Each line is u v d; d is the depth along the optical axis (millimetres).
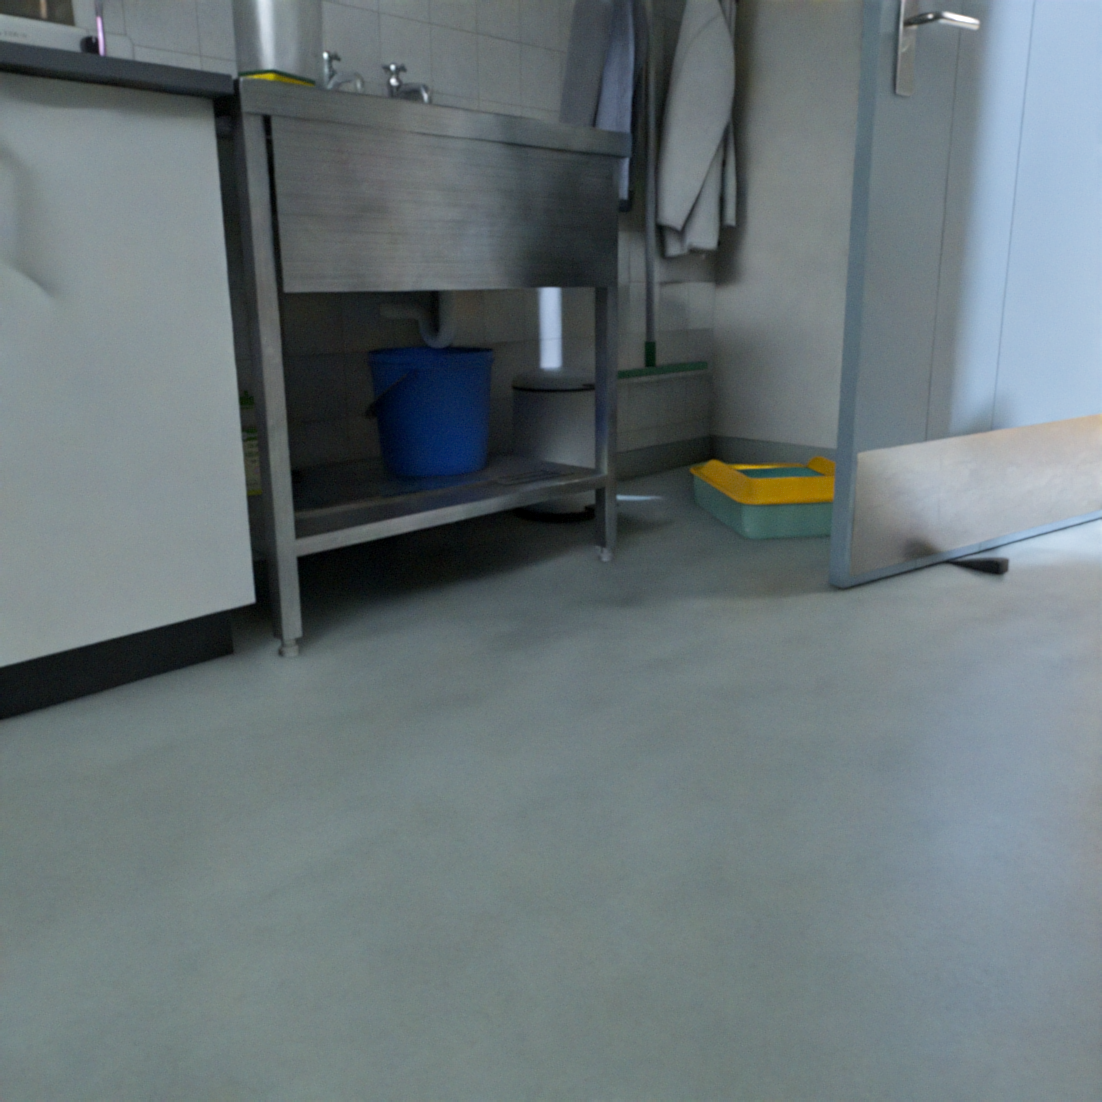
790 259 3241
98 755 1392
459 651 1767
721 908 1041
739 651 1754
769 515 2475
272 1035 872
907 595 2054
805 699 1553
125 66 1377
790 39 3108
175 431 1552
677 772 1327
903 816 1215
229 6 2101
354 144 1654
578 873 1104
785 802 1249
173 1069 836
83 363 1439
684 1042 860
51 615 1464
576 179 2027
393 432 2246
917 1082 816
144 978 946
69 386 1430
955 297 2106
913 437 2115
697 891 1070
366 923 1022
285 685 1625
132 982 940
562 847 1155
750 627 1874
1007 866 1111
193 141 1500
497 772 1332
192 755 1388
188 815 1233
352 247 1683
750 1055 845
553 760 1363
